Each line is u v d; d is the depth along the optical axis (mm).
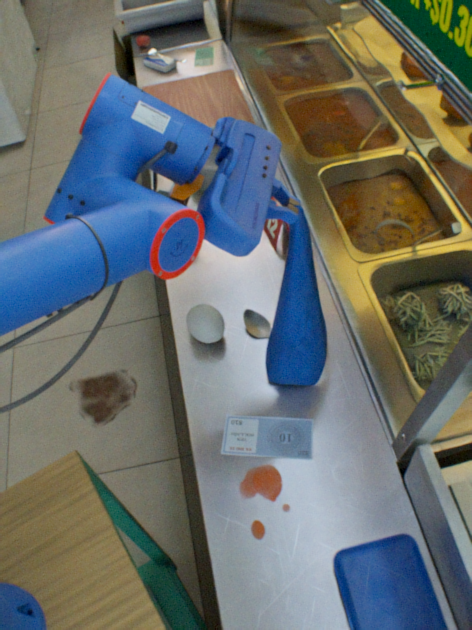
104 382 1957
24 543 799
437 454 813
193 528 1599
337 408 866
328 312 986
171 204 554
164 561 1401
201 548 1559
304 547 739
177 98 1506
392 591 684
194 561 1539
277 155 701
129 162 611
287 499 785
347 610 666
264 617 687
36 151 2958
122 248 515
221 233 610
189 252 588
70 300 491
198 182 680
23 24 3387
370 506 763
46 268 455
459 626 644
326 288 1020
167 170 626
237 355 951
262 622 684
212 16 1842
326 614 680
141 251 534
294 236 714
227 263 1089
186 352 968
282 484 800
